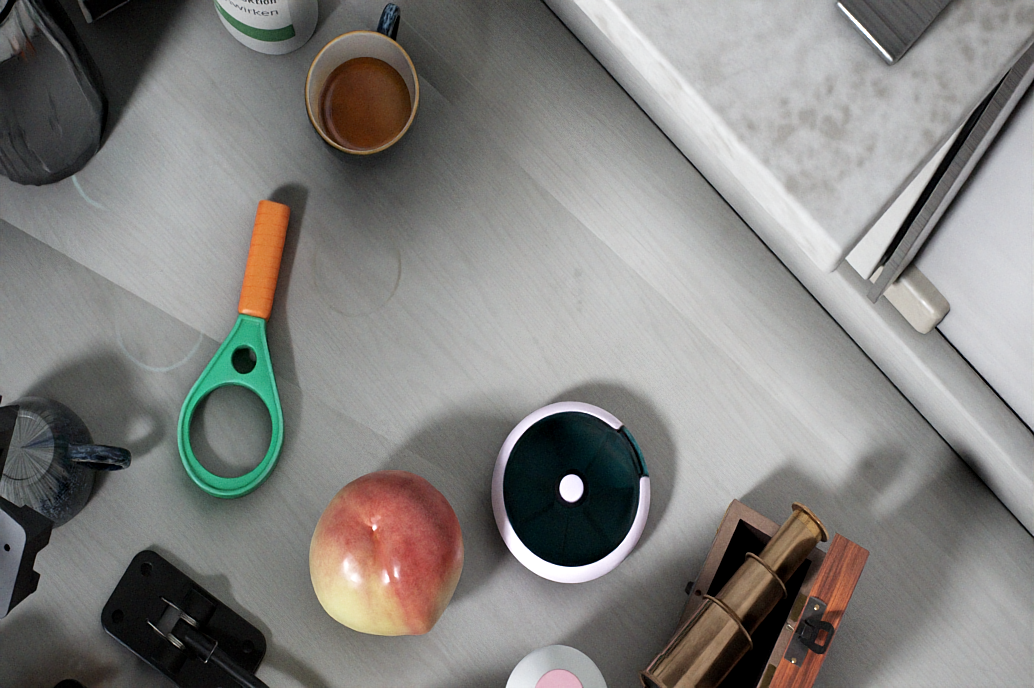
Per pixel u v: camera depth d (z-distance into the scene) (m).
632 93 1.256
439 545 1.143
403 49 1.211
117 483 1.215
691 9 0.535
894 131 0.530
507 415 1.227
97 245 1.241
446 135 1.258
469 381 1.230
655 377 1.233
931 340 1.179
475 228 1.248
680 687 1.130
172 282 1.238
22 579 0.926
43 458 1.163
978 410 1.172
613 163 1.257
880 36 0.530
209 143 1.254
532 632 1.204
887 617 1.209
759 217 1.223
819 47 0.534
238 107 1.259
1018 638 1.208
